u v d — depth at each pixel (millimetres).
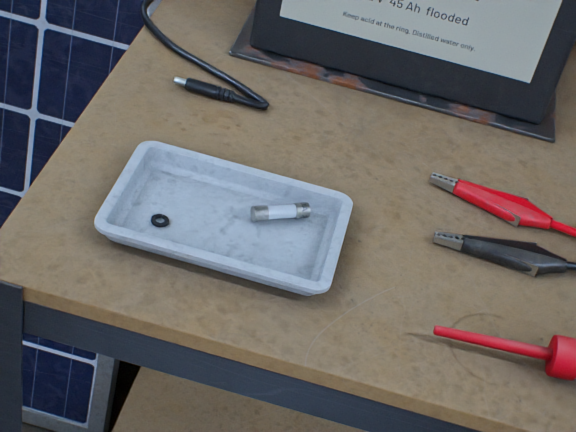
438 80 786
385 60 785
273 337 577
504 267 661
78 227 617
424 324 607
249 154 705
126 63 764
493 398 571
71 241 607
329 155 721
